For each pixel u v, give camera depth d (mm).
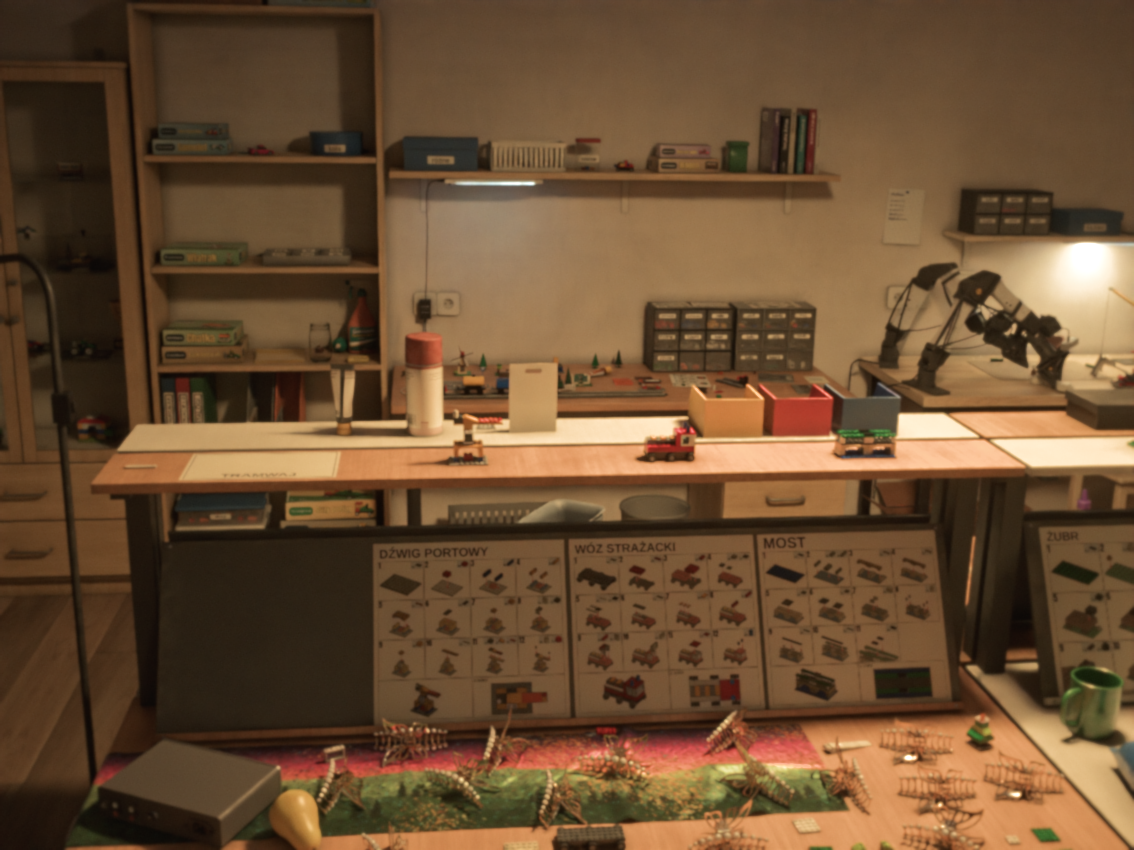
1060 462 2117
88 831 1794
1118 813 1885
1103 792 1941
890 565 2231
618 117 4598
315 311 4628
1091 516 2351
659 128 4625
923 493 4422
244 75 4389
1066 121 4791
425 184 4577
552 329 4775
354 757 2005
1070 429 2322
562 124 4582
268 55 4381
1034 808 1895
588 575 2170
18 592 4424
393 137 4527
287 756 2004
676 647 2158
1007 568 2273
